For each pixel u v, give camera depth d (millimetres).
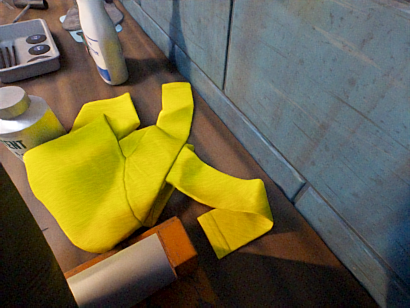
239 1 271
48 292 123
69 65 534
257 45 273
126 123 384
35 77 503
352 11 170
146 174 329
